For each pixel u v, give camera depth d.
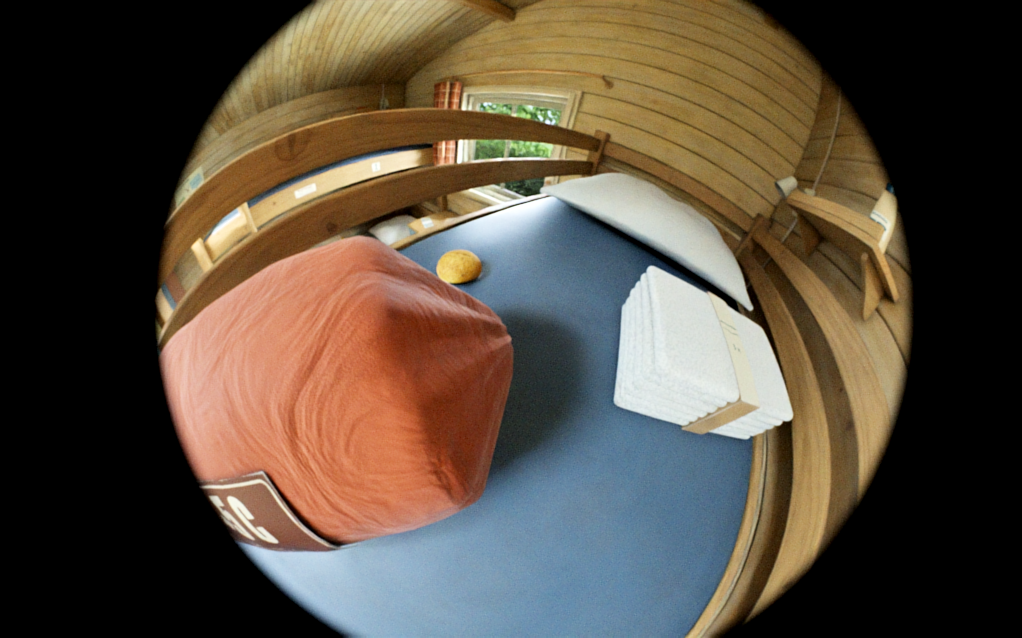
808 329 0.246
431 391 0.066
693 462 0.194
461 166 0.403
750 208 0.613
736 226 0.701
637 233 0.491
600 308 0.361
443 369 0.078
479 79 0.945
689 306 0.244
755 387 0.167
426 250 0.375
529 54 0.708
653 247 0.503
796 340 0.245
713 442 0.215
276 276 0.051
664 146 0.721
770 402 0.155
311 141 0.140
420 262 0.349
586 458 0.192
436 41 0.695
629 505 0.157
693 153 0.659
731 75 0.309
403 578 0.071
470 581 0.088
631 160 0.813
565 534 0.134
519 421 0.211
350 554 0.066
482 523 0.133
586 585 0.093
